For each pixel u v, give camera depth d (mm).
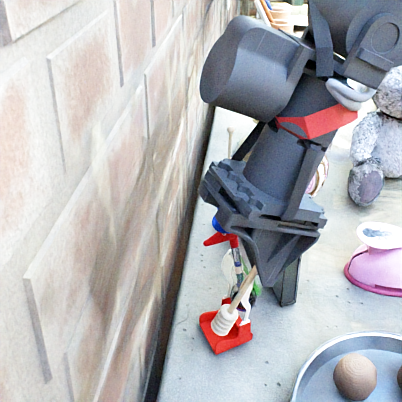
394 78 765
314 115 370
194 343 526
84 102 284
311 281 619
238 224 373
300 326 554
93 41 294
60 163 255
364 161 746
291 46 349
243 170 411
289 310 575
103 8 314
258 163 393
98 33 303
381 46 350
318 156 389
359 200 755
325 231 712
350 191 751
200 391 476
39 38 222
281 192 388
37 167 220
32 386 233
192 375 491
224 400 469
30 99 210
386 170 824
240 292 465
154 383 578
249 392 478
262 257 430
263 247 424
